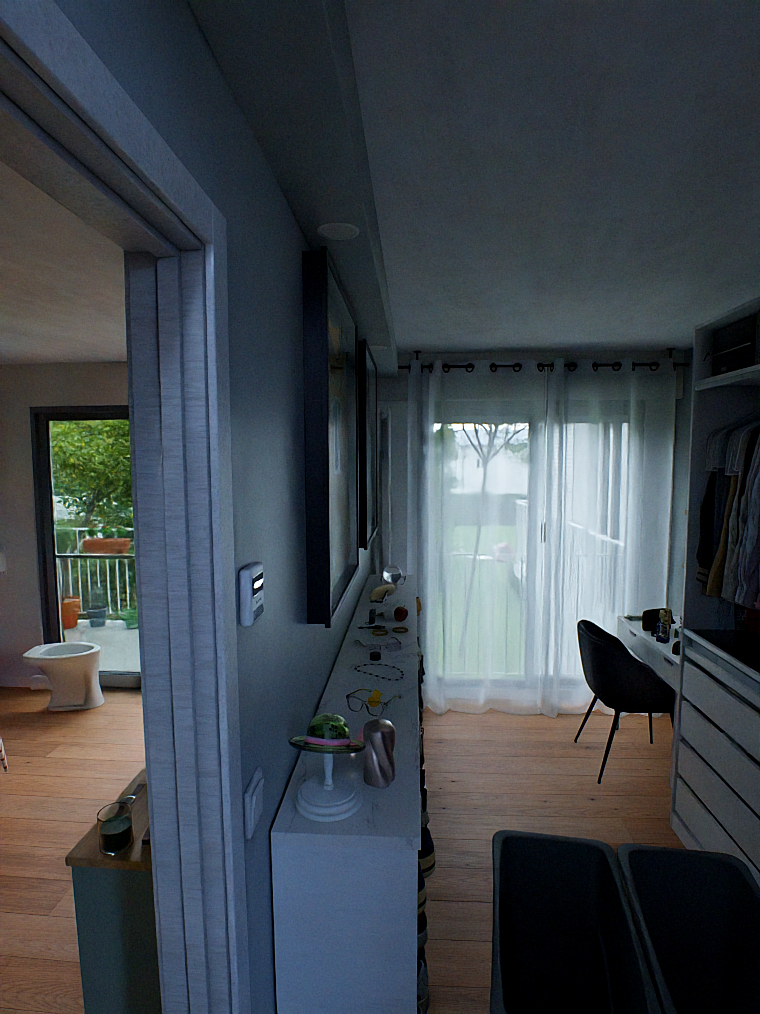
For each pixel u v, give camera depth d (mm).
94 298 2446
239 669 871
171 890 794
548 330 3129
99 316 2756
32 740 3473
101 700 4015
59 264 2009
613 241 1829
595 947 1265
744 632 2399
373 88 1062
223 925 794
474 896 2221
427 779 3061
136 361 729
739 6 848
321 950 1048
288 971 1056
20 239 1771
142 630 767
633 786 2967
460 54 969
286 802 1121
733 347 2209
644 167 1353
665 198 1516
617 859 1242
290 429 1235
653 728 3609
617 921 1129
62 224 1665
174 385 716
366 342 2488
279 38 716
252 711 940
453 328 3081
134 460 747
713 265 2048
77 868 1322
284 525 1178
